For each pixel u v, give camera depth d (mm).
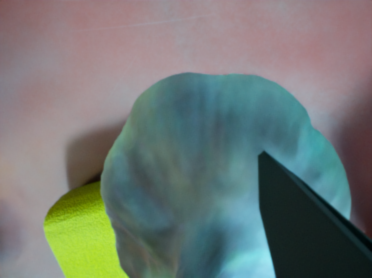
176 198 78
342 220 62
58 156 284
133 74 259
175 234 76
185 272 66
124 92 264
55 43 260
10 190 298
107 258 244
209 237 72
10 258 317
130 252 88
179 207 77
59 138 280
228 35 245
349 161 259
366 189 263
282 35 241
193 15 244
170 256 75
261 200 59
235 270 75
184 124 79
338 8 232
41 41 261
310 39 239
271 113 79
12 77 271
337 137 255
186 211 76
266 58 246
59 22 255
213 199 75
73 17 253
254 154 74
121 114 269
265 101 80
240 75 88
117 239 90
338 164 86
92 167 283
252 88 82
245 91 82
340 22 234
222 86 83
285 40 241
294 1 234
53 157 285
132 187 82
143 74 259
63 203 252
